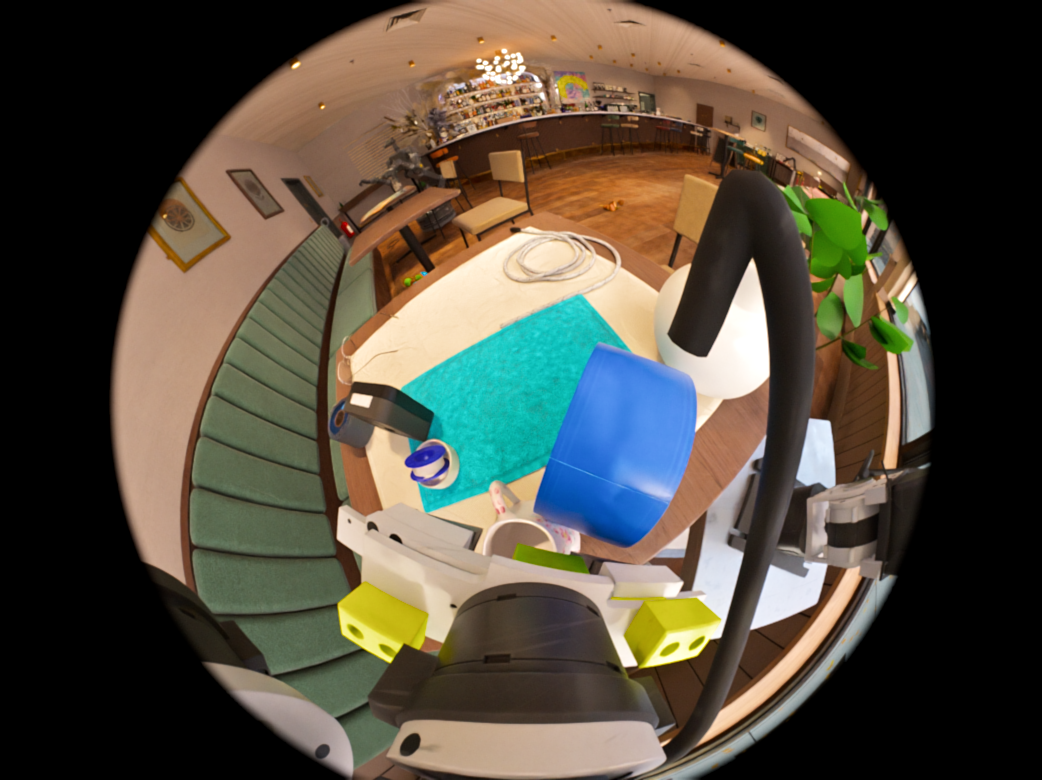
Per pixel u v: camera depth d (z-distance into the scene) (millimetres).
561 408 257
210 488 186
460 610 56
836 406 501
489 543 163
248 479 330
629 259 333
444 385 312
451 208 2255
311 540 445
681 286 161
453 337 350
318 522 516
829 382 605
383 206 1447
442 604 61
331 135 1441
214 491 199
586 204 1814
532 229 437
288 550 346
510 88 2128
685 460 92
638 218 1546
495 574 63
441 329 366
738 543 171
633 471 100
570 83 2127
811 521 94
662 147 3096
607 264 336
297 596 270
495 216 1135
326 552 474
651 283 302
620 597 77
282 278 781
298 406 689
